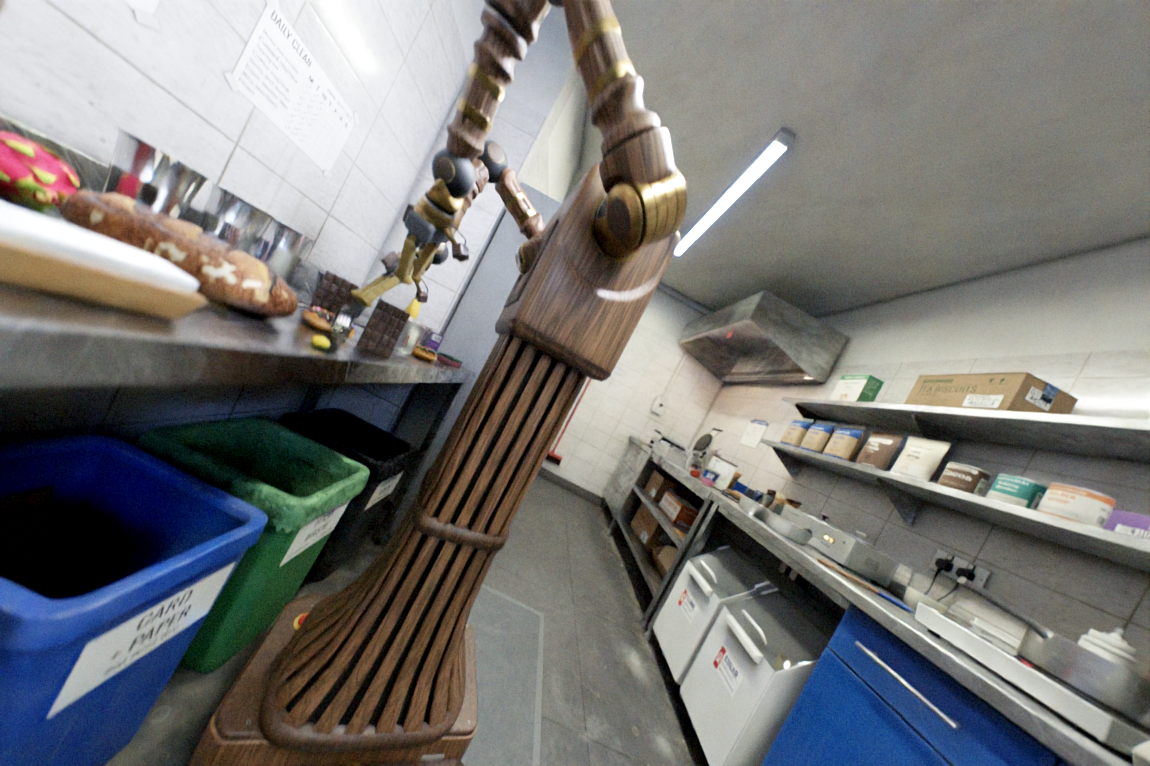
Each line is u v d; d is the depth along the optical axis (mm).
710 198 1916
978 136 1089
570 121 1611
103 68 518
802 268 2086
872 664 788
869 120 1194
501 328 656
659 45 1300
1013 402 1054
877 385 1642
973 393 1158
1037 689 614
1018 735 566
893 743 696
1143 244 1121
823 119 1262
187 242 410
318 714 569
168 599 473
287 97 766
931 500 1263
